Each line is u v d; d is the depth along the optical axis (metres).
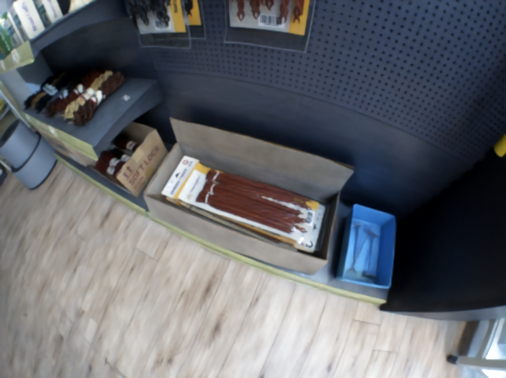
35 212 0.832
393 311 0.525
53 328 0.519
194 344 0.585
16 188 0.922
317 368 0.528
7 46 0.234
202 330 0.615
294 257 0.525
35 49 0.180
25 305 0.536
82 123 0.464
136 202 0.729
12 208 0.834
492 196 0.276
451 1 0.132
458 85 0.231
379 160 0.486
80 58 0.551
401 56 0.259
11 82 0.669
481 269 0.249
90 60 0.549
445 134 0.323
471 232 0.324
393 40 0.244
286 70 0.392
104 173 0.797
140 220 0.836
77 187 0.925
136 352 0.543
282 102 0.470
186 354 0.562
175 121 0.617
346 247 0.570
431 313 0.367
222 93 0.515
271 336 0.606
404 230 0.679
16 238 0.728
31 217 0.812
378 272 0.566
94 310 0.610
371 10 0.221
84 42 0.472
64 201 0.878
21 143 0.739
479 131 0.261
